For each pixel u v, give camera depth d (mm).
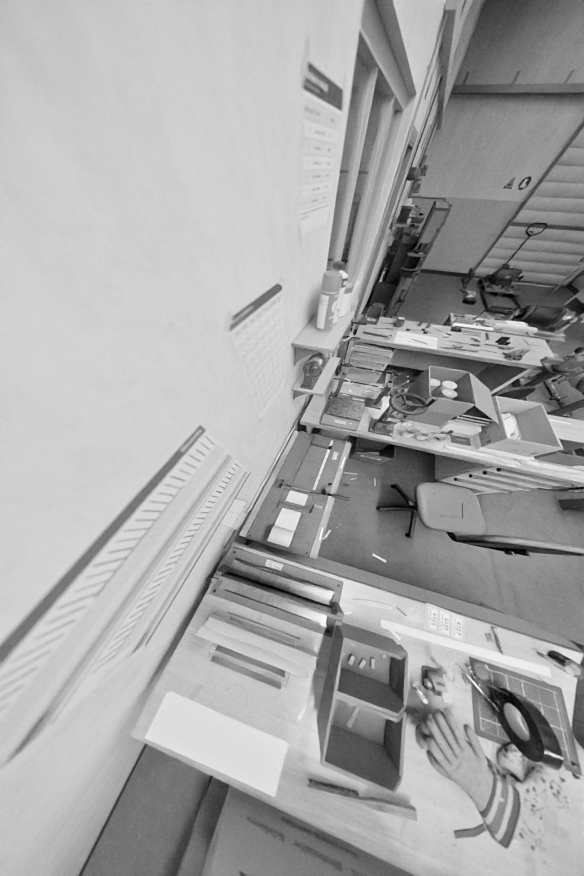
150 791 951
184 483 426
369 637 675
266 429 848
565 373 1648
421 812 519
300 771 550
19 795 328
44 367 167
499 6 2800
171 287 240
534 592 1435
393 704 568
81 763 477
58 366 174
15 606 215
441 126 3686
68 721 372
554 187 3923
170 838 887
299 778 544
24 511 191
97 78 137
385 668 661
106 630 372
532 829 501
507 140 3646
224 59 201
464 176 4099
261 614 739
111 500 276
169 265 228
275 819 541
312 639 703
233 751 566
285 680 639
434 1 742
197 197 228
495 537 824
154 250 208
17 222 130
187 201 220
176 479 394
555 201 4061
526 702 576
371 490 1856
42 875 511
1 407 153
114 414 235
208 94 200
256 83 241
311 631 715
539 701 631
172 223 214
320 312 703
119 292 194
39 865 477
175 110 181
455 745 524
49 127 128
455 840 499
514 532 1669
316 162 424
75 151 140
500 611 1264
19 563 203
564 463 1128
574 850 495
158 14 151
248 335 436
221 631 670
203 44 182
